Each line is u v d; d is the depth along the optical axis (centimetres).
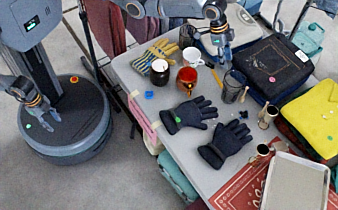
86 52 247.6
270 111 130.8
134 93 142.9
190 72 144.2
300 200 113.5
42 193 192.0
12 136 209.4
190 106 136.7
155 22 176.0
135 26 202.2
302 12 188.7
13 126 213.0
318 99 131.6
